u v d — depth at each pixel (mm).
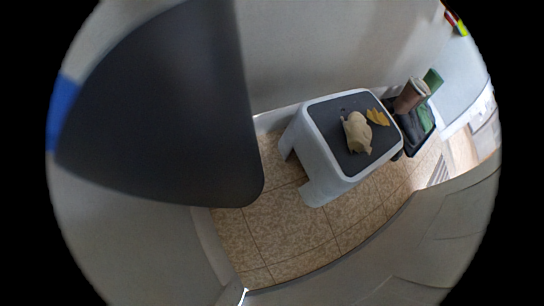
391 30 214
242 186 210
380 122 301
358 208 430
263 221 421
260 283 324
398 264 146
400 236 243
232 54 70
